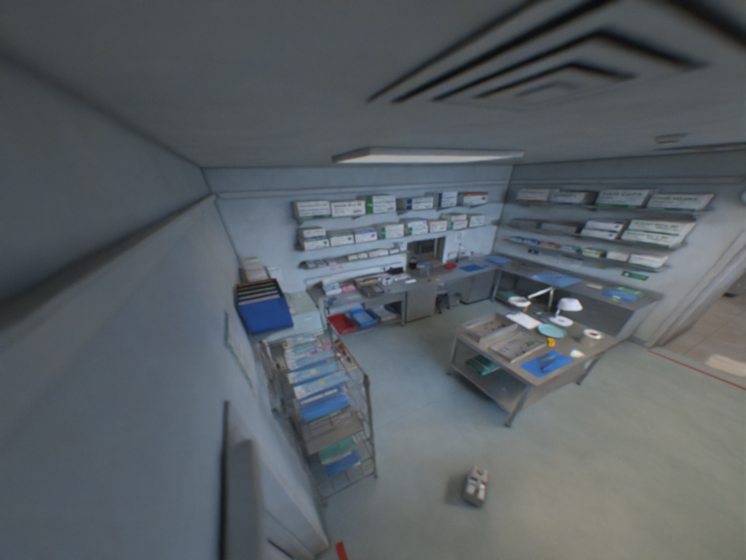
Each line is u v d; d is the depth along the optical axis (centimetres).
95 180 42.2
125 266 33.4
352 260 340.6
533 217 408.5
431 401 263.3
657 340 327.9
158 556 27.0
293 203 279.2
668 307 302.7
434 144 128.6
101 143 49.5
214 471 46.6
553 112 69.5
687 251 275.2
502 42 30.3
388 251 368.9
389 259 397.4
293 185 280.8
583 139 127.9
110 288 28.5
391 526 169.6
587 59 33.5
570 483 189.9
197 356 59.0
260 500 45.5
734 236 245.5
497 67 35.9
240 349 113.0
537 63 34.2
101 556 21.1
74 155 38.7
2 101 28.4
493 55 34.5
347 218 329.8
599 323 319.9
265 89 45.5
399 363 318.9
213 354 71.7
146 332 40.8
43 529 17.9
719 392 262.9
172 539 29.9
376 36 29.8
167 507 31.0
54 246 28.3
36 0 22.4
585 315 331.3
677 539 159.4
